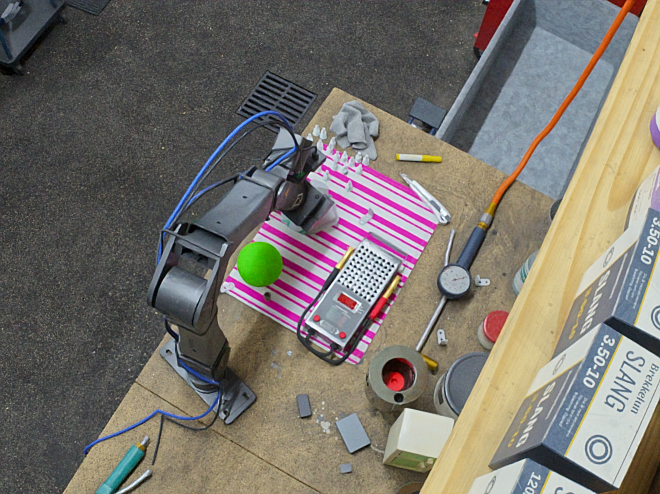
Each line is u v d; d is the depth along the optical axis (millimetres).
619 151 682
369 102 2593
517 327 607
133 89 2568
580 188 663
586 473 435
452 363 1333
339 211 1437
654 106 706
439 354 1338
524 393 585
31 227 2340
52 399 2126
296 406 1288
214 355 1136
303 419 1280
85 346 2196
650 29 748
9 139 2467
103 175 2428
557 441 437
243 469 1240
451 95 2625
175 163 2458
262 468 1242
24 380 2142
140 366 2183
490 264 1413
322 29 2713
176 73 2603
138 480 1205
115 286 2277
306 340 1307
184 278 938
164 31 2677
